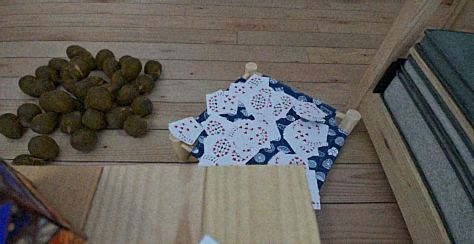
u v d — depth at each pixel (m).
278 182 0.321
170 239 0.272
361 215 0.719
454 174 0.494
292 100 0.877
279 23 1.390
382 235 0.684
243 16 1.422
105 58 1.035
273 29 1.347
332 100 1.017
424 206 0.553
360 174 0.805
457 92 0.489
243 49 1.217
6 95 0.958
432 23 1.483
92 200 0.299
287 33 1.327
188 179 0.319
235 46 1.230
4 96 0.954
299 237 0.279
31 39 1.203
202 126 0.790
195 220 0.286
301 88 1.055
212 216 0.290
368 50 1.259
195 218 0.288
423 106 0.596
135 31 1.278
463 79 0.472
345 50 1.249
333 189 0.767
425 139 0.574
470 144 0.461
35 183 0.305
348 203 0.750
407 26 0.606
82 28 1.278
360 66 1.171
